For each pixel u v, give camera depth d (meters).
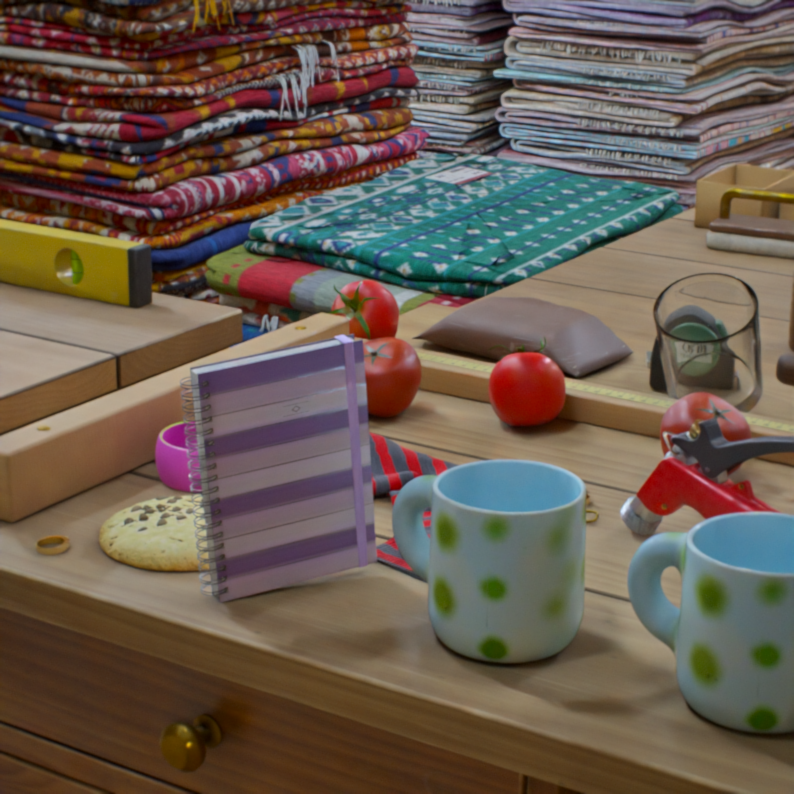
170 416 1.368
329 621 1.107
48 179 2.446
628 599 1.143
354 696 1.045
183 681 1.145
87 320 1.569
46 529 1.237
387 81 2.776
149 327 1.551
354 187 2.434
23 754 1.245
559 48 5.068
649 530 1.232
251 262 2.230
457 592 1.045
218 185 2.442
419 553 1.101
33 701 1.226
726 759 0.954
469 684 1.031
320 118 2.662
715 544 1.021
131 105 2.351
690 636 0.983
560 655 1.067
